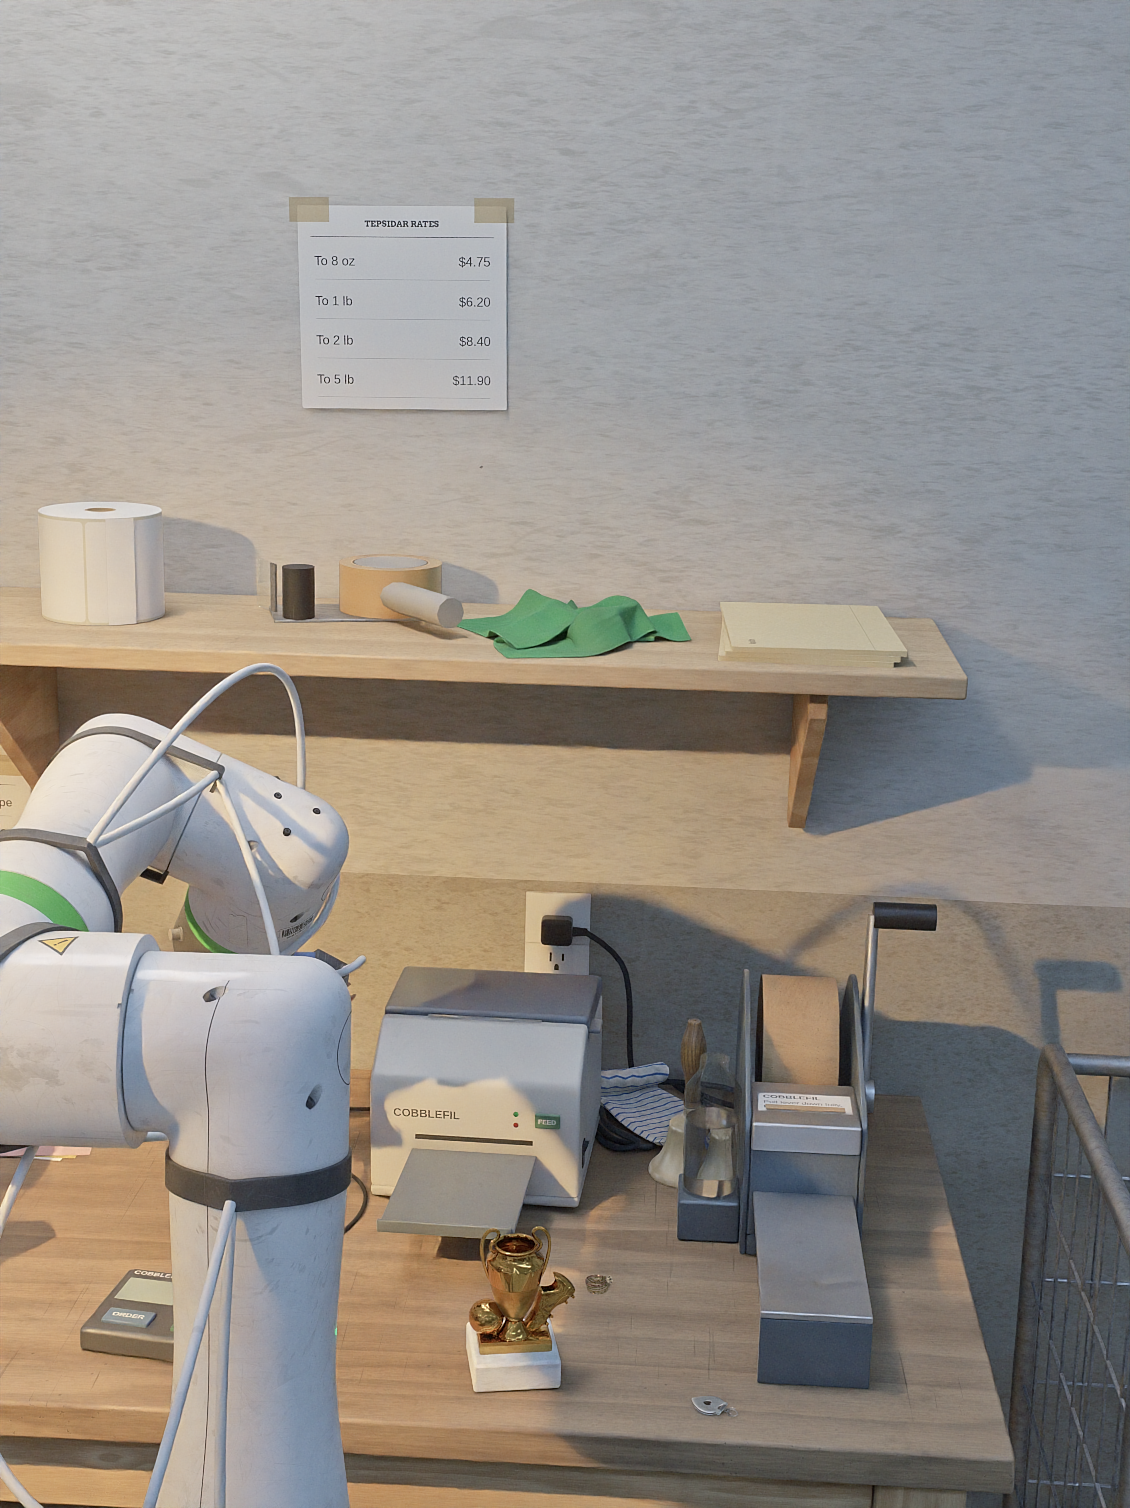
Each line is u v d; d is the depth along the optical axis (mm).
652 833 2225
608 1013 2279
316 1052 1176
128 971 1175
